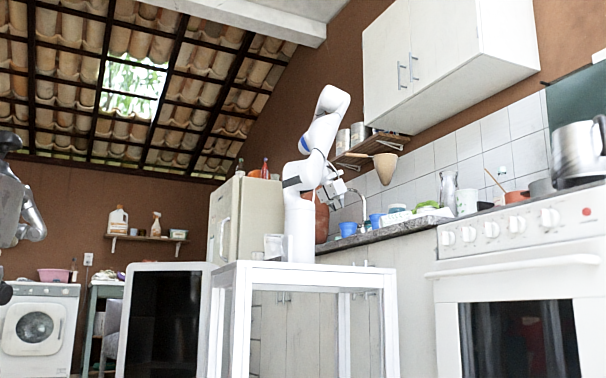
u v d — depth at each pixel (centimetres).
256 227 329.9
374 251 179.0
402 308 160.4
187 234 536.3
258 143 487.3
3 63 404.8
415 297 155.1
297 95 410.7
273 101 462.3
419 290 153.8
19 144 209.1
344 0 347.5
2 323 394.7
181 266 278.9
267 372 255.0
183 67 431.4
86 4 371.6
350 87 328.7
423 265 153.5
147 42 405.9
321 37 371.5
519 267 108.2
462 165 222.5
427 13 209.7
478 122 216.7
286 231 146.1
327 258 210.8
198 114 489.1
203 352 263.9
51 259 474.9
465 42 186.0
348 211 310.0
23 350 395.1
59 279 425.4
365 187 295.2
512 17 190.4
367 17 319.1
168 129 498.3
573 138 117.4
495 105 209.9
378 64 240.8
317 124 164.3
